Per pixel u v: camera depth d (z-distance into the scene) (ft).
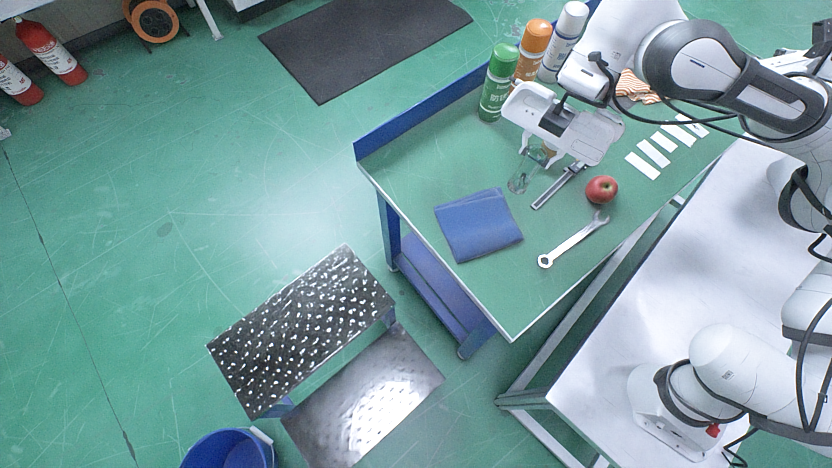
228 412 4.901
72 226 5.966
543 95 2.215
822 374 1.965
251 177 6.380
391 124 3.215
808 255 3.636
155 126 6.800
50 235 5.898
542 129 2.314
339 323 3.765
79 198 6.175
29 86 6.783
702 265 3.581
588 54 1.988
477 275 2.890
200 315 5.413
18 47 7.035
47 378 5.044
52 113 6.894
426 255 5.144
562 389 3.115
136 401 4.942
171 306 5.462
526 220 3.090
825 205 2.048
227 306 5.471
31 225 5.965
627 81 3.696
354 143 3.080
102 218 6.030
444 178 3.247
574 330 5.388
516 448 4.771
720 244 3.673
